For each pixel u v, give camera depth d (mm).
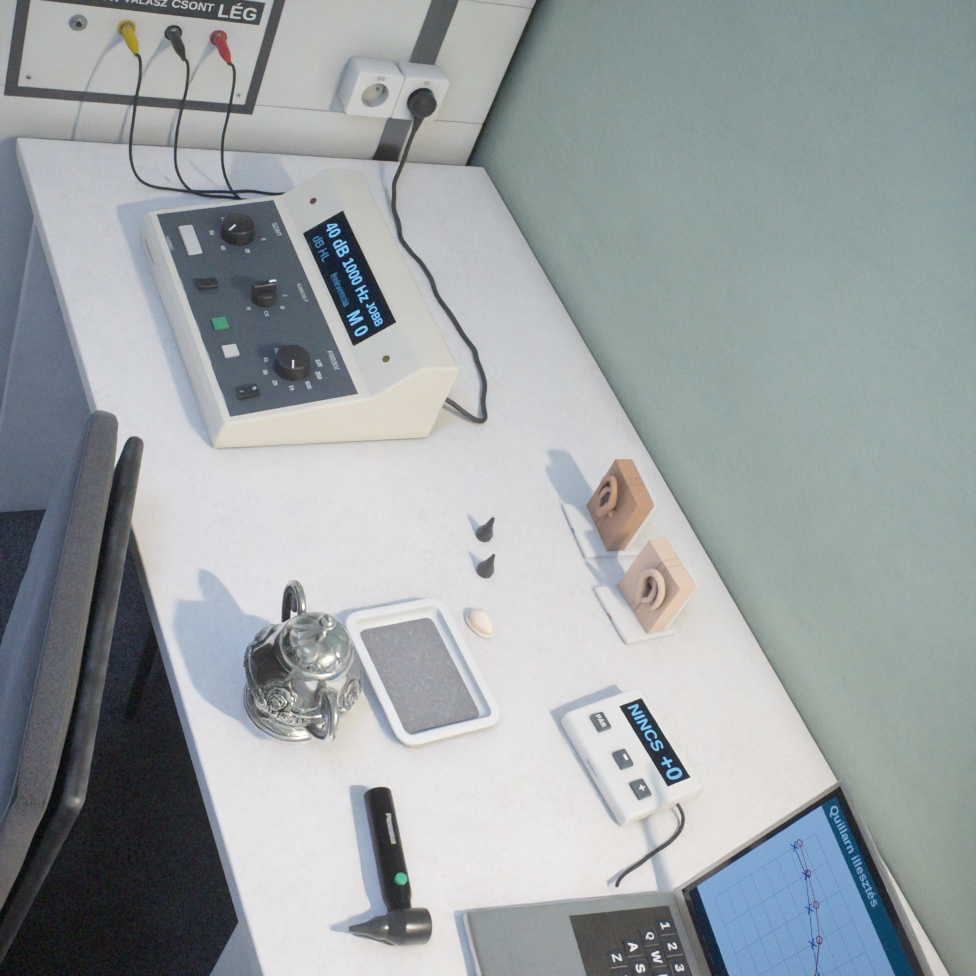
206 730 1293
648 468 1783
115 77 1779
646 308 1796
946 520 1391
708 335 1692
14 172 1833
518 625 1522
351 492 1564
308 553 1482
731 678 1586
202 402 1548
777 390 1592
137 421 1519
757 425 1625
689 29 1690
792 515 1583
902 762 1460
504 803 1359
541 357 1857
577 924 1280
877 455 1466
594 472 1739
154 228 1678
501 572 1566
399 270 1664
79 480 1237
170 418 1540
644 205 1787
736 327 1647
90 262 1661
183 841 2005
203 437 1538
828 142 1501
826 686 1551
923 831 1440
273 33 1817
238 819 1244
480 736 1403
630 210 1814
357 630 1430
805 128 1530
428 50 1934
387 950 1212
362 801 1303
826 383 1524
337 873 1244
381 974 1196
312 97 1923
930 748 1426
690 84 1695
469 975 1225
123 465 1292
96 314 1606
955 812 1402
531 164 2012
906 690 1449
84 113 1803
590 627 1559
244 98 1881
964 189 1348
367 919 1225
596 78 1862
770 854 1267
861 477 1487
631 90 1797
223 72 1836
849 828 1212
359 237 1680
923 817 1439
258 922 1187
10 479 2218
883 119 1432
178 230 1682
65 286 1619
